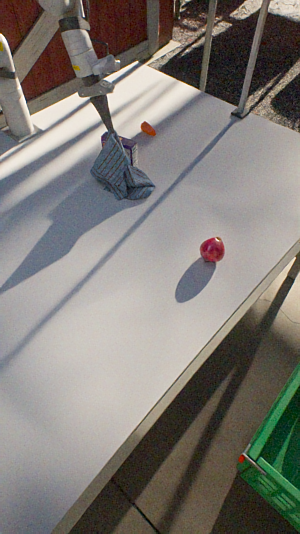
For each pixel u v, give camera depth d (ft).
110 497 4.652
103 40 9.996
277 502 3.604
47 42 8.734
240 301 3.431
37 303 3.414
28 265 3.681
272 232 3.957
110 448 2.691
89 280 3.571
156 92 5.685
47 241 3.873
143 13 10.618
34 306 3.395
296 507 3.297
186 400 5.320
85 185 4.412
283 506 3.588
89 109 5.396
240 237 3.914
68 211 4.144
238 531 4.479
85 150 4.821
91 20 9.428
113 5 9.720
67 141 4.933
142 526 4.493
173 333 3.228
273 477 3.229
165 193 4.333
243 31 12.673
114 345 3.159
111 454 2.669
